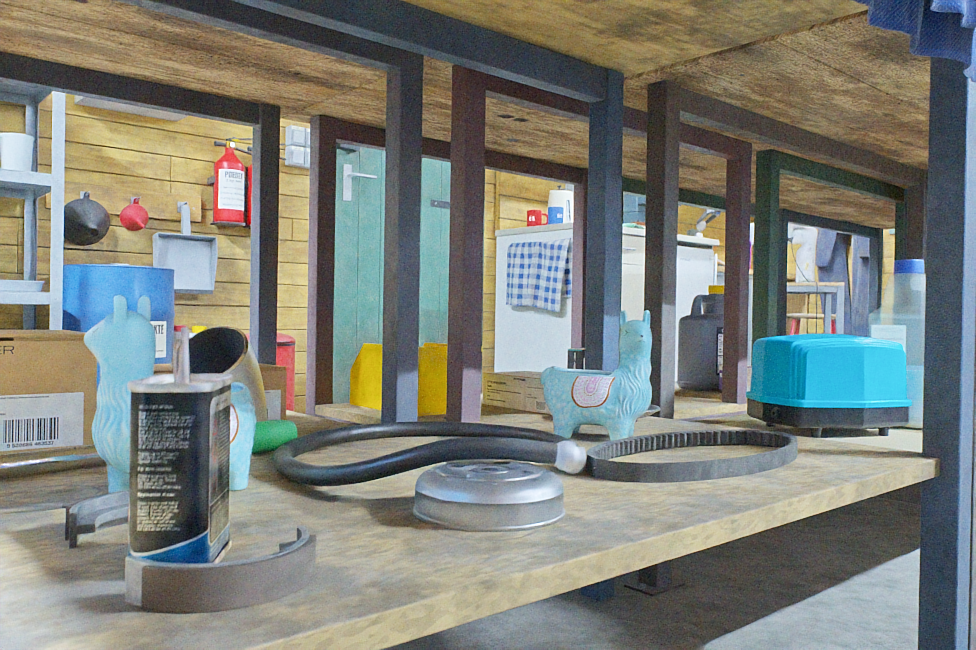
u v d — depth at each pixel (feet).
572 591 4.240
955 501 2.826
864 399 3.938
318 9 2.997
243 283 10.604
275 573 1.331
